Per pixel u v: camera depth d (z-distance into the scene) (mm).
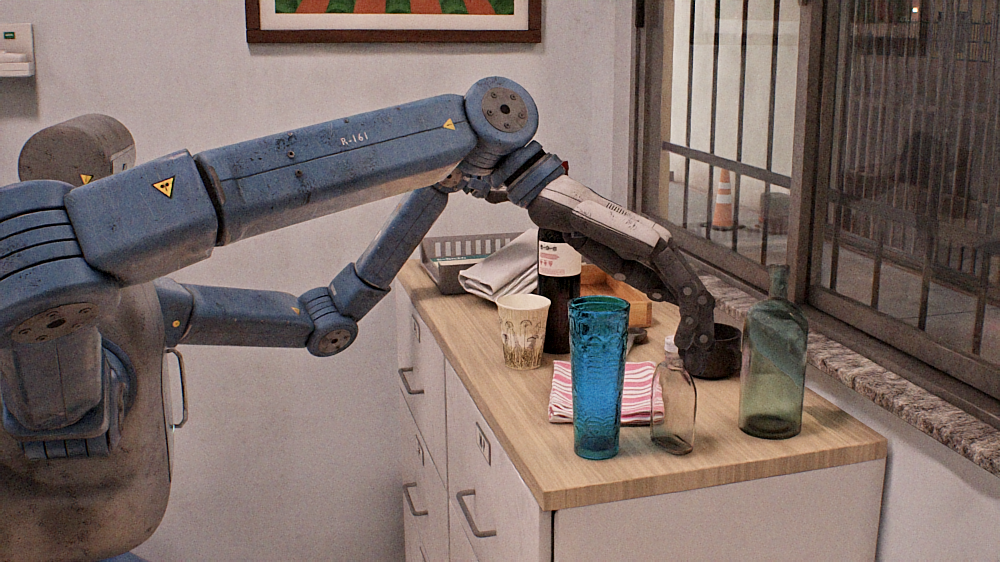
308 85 2225
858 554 1379
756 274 1807
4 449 1236
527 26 2344
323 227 2308
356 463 2465
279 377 2353
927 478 1286
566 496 1200
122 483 1296
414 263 2301
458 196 2398
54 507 1259
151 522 1346
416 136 903
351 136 872
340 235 2325
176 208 779
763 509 1305
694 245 2054
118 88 2095
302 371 2368
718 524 1286
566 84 2422
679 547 1274
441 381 1810
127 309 1287
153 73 2111
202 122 2168
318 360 2375
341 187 854
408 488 2340
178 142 2161
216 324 1757
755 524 1306
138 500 1314
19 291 716
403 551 2561
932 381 1337
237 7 2138
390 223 1894
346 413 2427
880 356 1441
